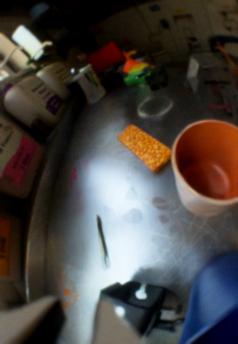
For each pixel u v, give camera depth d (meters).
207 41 1.439
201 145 0.117
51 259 0.199
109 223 0.180
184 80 1.586
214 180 0.125
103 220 0.188
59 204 0.266
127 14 1.328
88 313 0.104
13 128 0.242
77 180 0.269
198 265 0.090
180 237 0.120
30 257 0.179
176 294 0.081
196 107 0.190
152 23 1.507
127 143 0.220
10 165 0.228
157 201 0.158
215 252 0.086
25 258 0.173
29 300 0.113
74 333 0.075
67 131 0.402
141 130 0.219
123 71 0.539
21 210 0.270
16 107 0.299
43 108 0.349
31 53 0.407
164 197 0.156
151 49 2.297
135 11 1.211
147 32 1.808
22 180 0.253
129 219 0.167
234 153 0.086
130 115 0.283
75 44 0.968
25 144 0.273
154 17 1.308
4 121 0.216
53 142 0.342
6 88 0.243
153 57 2.251
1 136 0.209
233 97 0.488
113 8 1.153
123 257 0.142
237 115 0.586
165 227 0.136
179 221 0.130
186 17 1.000
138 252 0.136
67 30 0.470
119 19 1.495
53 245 0.215
